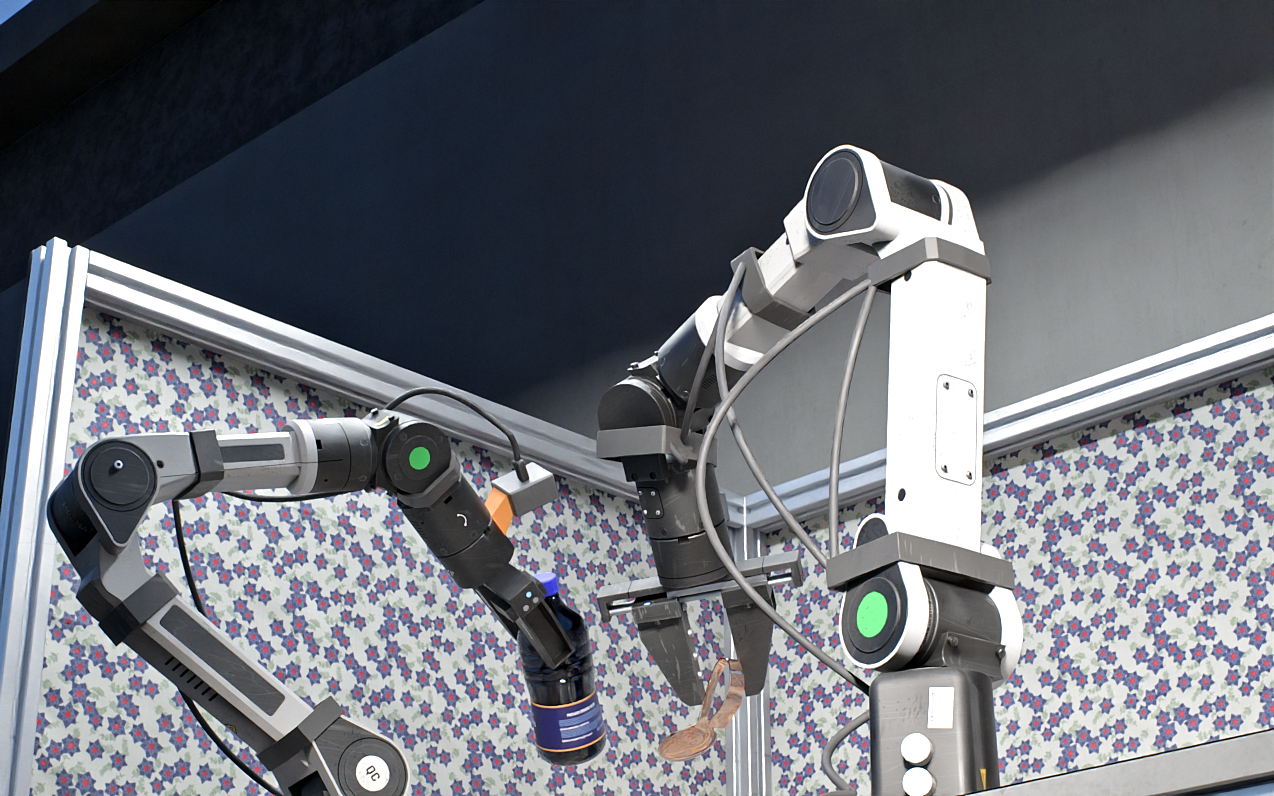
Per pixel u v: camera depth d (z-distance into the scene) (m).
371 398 2.351
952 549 1.271
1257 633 2.191
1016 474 2.472
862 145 2.925
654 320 3.124
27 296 2.088
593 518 2.570
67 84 5.076
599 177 3.311
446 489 1.743
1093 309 2.568
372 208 3.733
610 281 3.220
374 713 2.249
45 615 1.957
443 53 3.716
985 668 1.255
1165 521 2.310
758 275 1.458
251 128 4.500
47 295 2.058
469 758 2.324
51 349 2.043
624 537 2.599
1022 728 2.365
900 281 1.335
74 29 4.863
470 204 3.530
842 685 2.568
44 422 2.015
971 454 1.302
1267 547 2.211
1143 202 2.560
